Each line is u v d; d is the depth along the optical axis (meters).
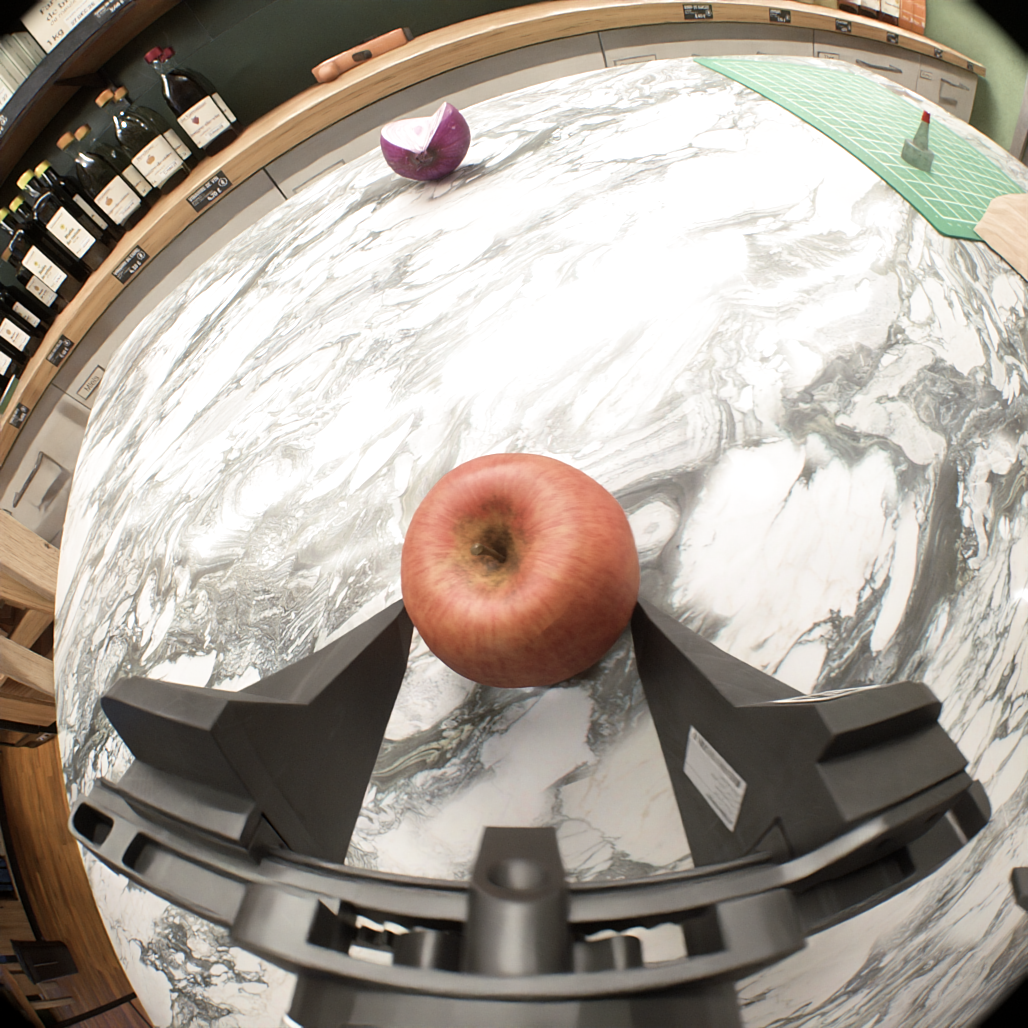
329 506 0.184
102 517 0.261
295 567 0.178
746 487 0.137
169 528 0.219
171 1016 0.091
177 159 0.408
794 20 0.277
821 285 0.156
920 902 0.060
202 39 0.307
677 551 0.137
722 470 0.142
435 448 0.178
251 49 0.379
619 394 0.164
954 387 0.120
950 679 0.090
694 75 0.290
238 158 0.345
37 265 0.368
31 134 0.209
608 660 0.131
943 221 0.144
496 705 0.135
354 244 0.272
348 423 0.199
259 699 0.061
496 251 0.219
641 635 0.111
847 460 0.128
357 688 0.088
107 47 0.176
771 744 0.055
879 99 0.217
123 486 0.262
